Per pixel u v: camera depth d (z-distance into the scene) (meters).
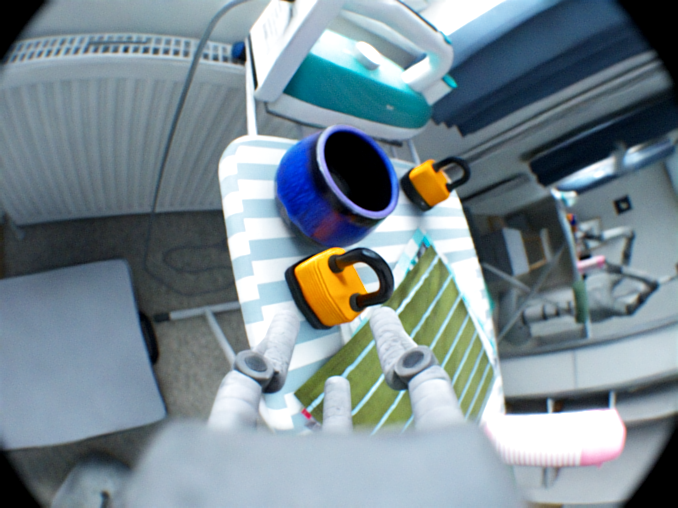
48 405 0.376
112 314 0.552
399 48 0.518
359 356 0.208
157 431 0.732
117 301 0.567
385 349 0.107
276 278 0.195
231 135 0.565
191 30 0.352
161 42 0.309
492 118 0.581
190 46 0.339
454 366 0.278
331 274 0.166
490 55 0.401
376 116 0.287
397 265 0.266
